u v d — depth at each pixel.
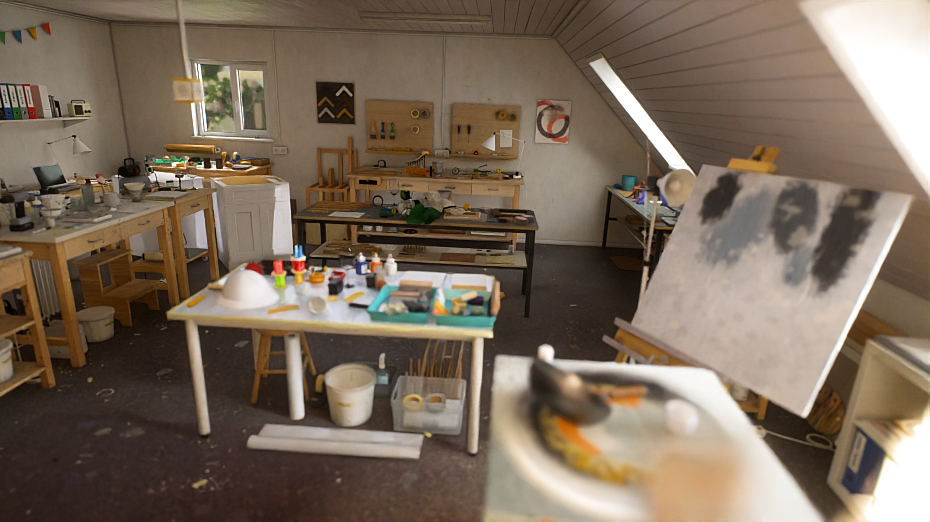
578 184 6.577
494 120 6.383
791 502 1.313
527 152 6.500
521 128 6.421
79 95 5.956
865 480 2.450
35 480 2.444
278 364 3.558
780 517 1.264
